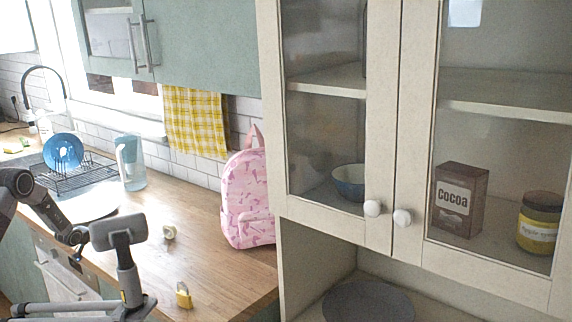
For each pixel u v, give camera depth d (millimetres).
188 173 2073
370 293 1360
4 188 1097
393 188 863
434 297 1331
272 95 1005
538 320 1140
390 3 759
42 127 2746
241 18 1093
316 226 1033
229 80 1187
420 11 729
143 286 1343
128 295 744
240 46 1123
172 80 1359
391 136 832
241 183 1427
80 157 2245
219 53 1183
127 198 1958
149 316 1337
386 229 902
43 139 2775
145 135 2174
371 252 1443
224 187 1438
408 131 806
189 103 1767
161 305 1255
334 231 1000
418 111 782
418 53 752
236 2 1088
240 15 1092
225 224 1483
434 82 752
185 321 1187
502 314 1202
